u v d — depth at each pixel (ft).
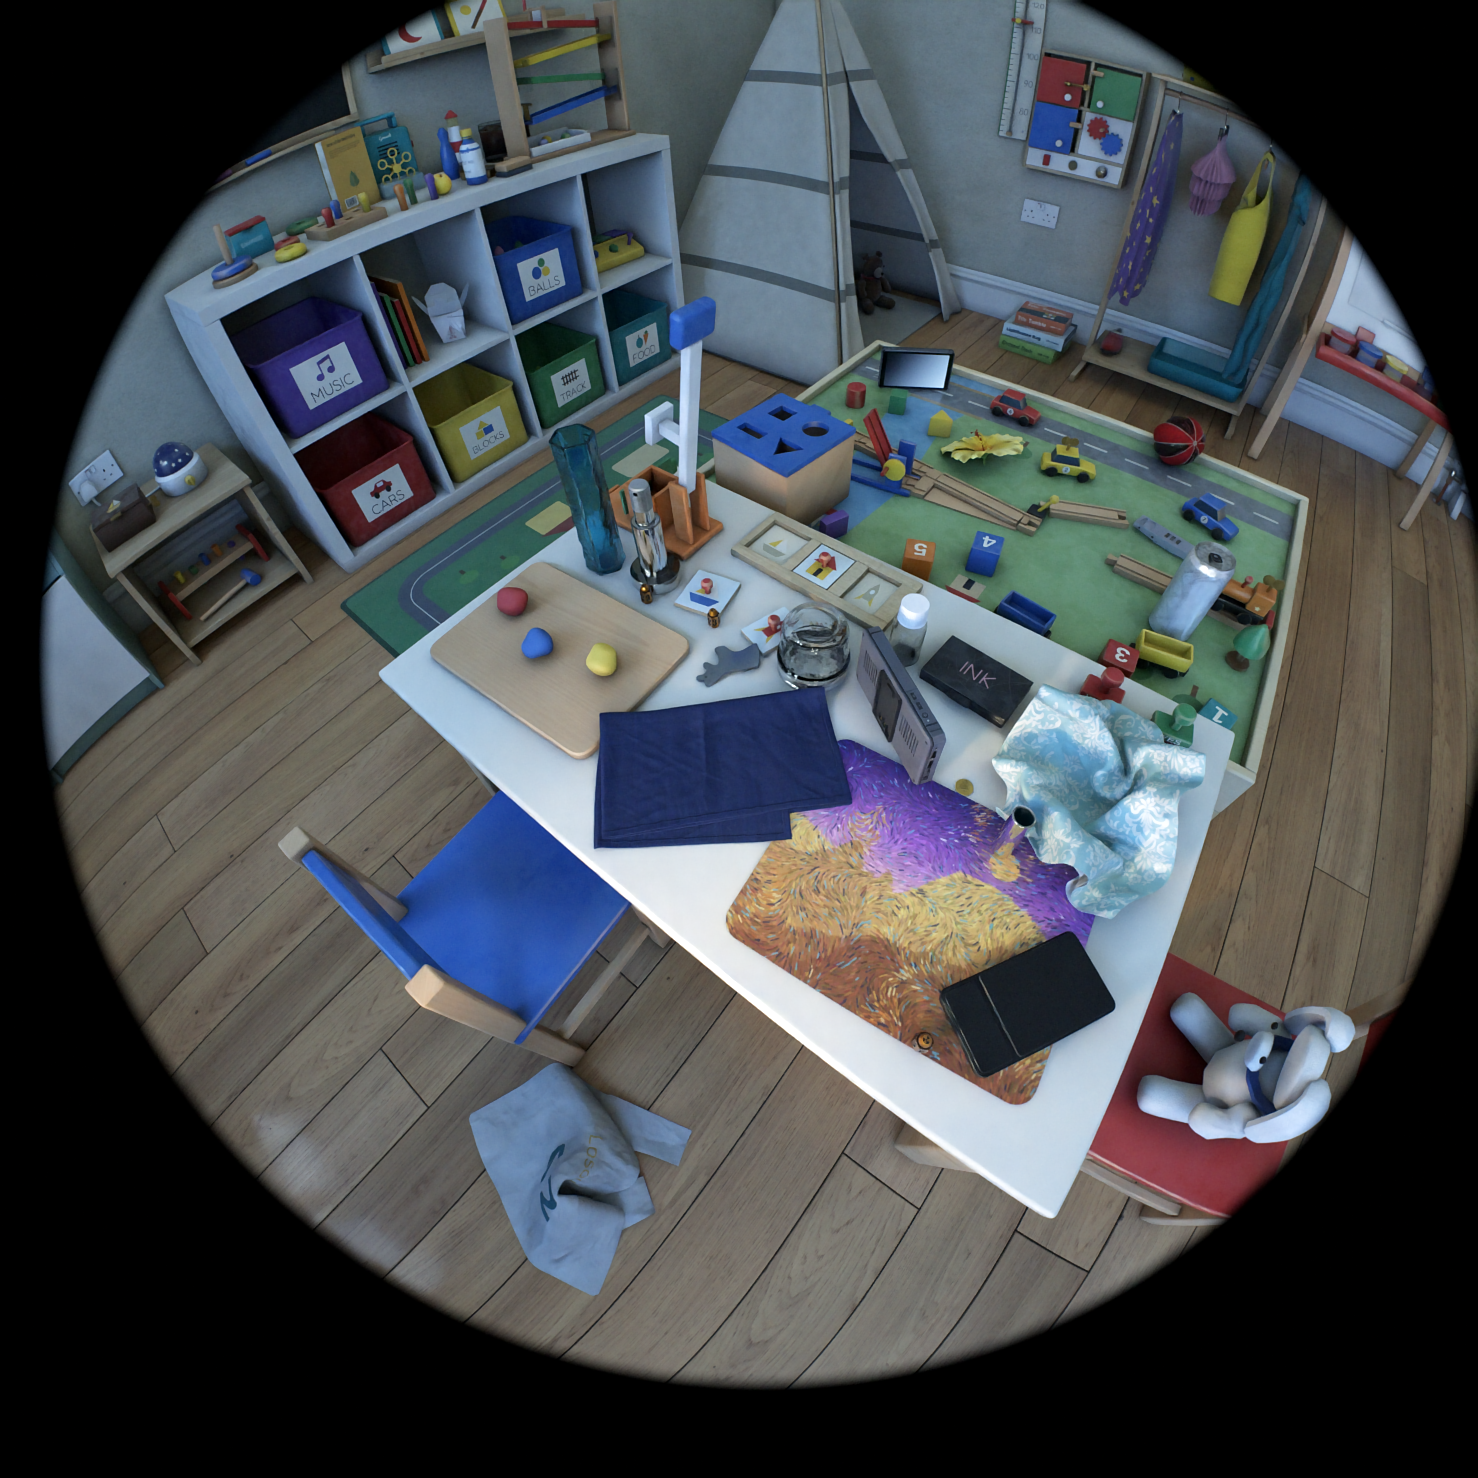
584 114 6.383
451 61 4.967
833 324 6.903
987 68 6.654
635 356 7.219
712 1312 2.438
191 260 4.166
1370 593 5.208
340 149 4.337
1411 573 5.389
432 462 5.846
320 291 5.020
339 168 4.413
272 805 4.079
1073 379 7.481
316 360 4.505
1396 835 3.738
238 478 4.572
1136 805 1.850
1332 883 3.581
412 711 4.573
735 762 2.208
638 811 2.097
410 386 5.188
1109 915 1.749
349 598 5.317
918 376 4.401
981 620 2.628
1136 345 7.488
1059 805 1.875
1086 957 1.720
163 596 5.140
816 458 3.233
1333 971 3.238
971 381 4.557
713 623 2.594
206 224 4.099
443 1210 2.675
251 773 4.237
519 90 5.671
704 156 8.017
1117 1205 2.636
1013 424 4.182
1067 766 2.169
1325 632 4.914
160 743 4.394
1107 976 1.746
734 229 7.194
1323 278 5.897
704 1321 2.410
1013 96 6.686
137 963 3.314
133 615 5.045
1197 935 3.460
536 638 2.415
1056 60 5.933
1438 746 4.152
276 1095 2.948
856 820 2.072
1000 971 1.708
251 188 4.255
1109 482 3.771
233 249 4.052
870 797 2.123
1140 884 1.867
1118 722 2.211
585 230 5.806
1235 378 6.301
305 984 3.348
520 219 6.095
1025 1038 1.595
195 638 4.801
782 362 7.440
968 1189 2.748
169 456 4.299
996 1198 2.714
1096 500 3.657
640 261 6.811
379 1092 3.012
